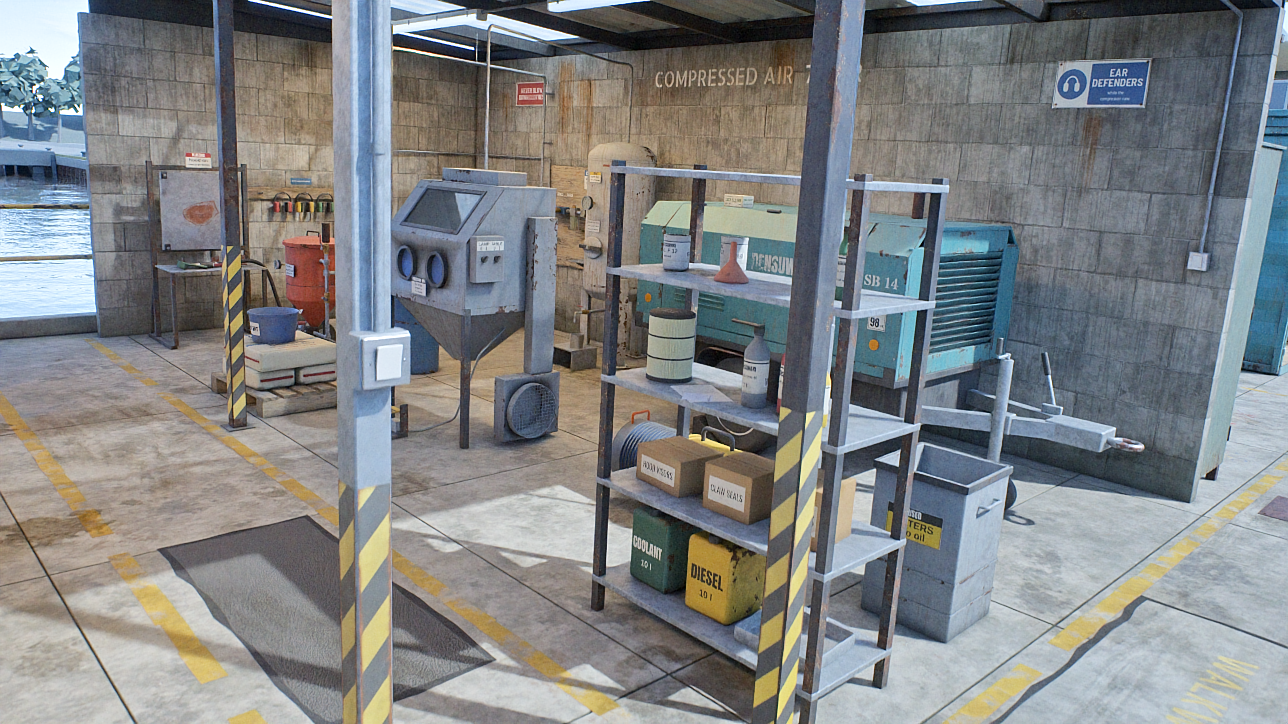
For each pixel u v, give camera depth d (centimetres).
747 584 304.0
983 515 327.8
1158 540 432.1
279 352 559.0
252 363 559.6
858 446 255.9
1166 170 477.5
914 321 451.6
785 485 227.6
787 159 657.9
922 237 441.8
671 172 284.3
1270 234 837.3
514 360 739.1
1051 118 518.3
